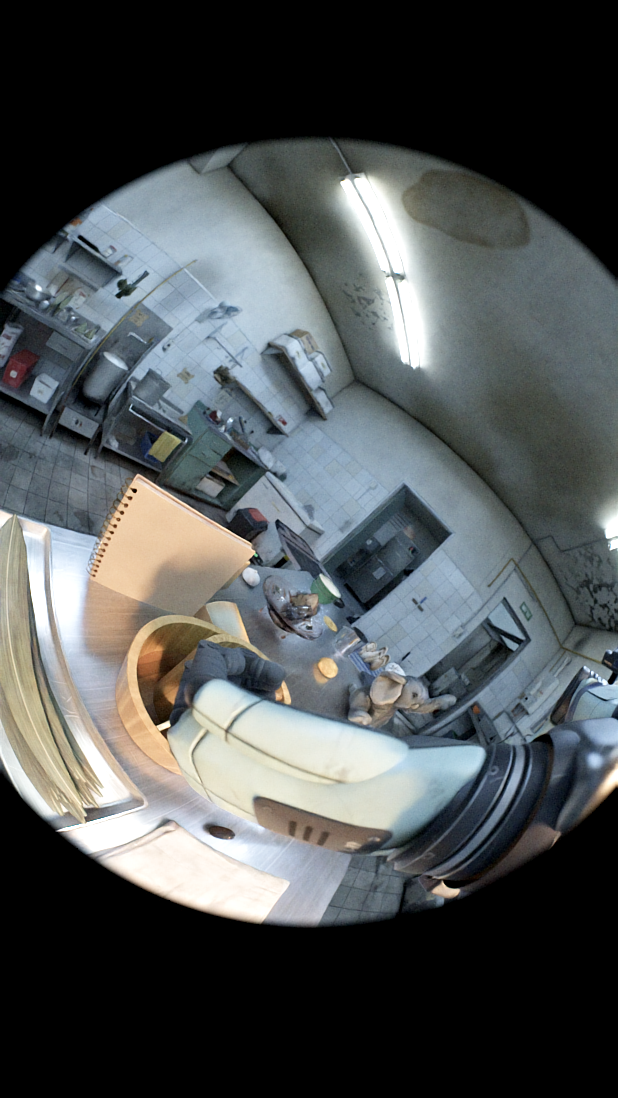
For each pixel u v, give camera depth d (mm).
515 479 2035
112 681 189
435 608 2724
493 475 2438
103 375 1022
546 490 1575
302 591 1087
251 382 2657
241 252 958
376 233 530
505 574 2456
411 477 3112
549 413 967
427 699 490
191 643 314
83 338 549
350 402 3617
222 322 1722
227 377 2025
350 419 3559
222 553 382
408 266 806
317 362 2641
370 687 608
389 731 616
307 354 2438
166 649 293
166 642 282
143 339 1293
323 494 3479
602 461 599
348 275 1327
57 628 143
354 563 6610
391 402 3388
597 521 903
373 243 666
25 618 85
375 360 2671
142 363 1517
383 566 5920
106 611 265
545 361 639
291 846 83
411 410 3094
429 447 3088
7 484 369
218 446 2424
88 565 260
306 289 1800
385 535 6771
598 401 362
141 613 335
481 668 4293
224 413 2789
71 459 1127
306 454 3688
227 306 1357
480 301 691
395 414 3334
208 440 2313
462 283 644
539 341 547
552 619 1986
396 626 2845
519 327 609
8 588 72
